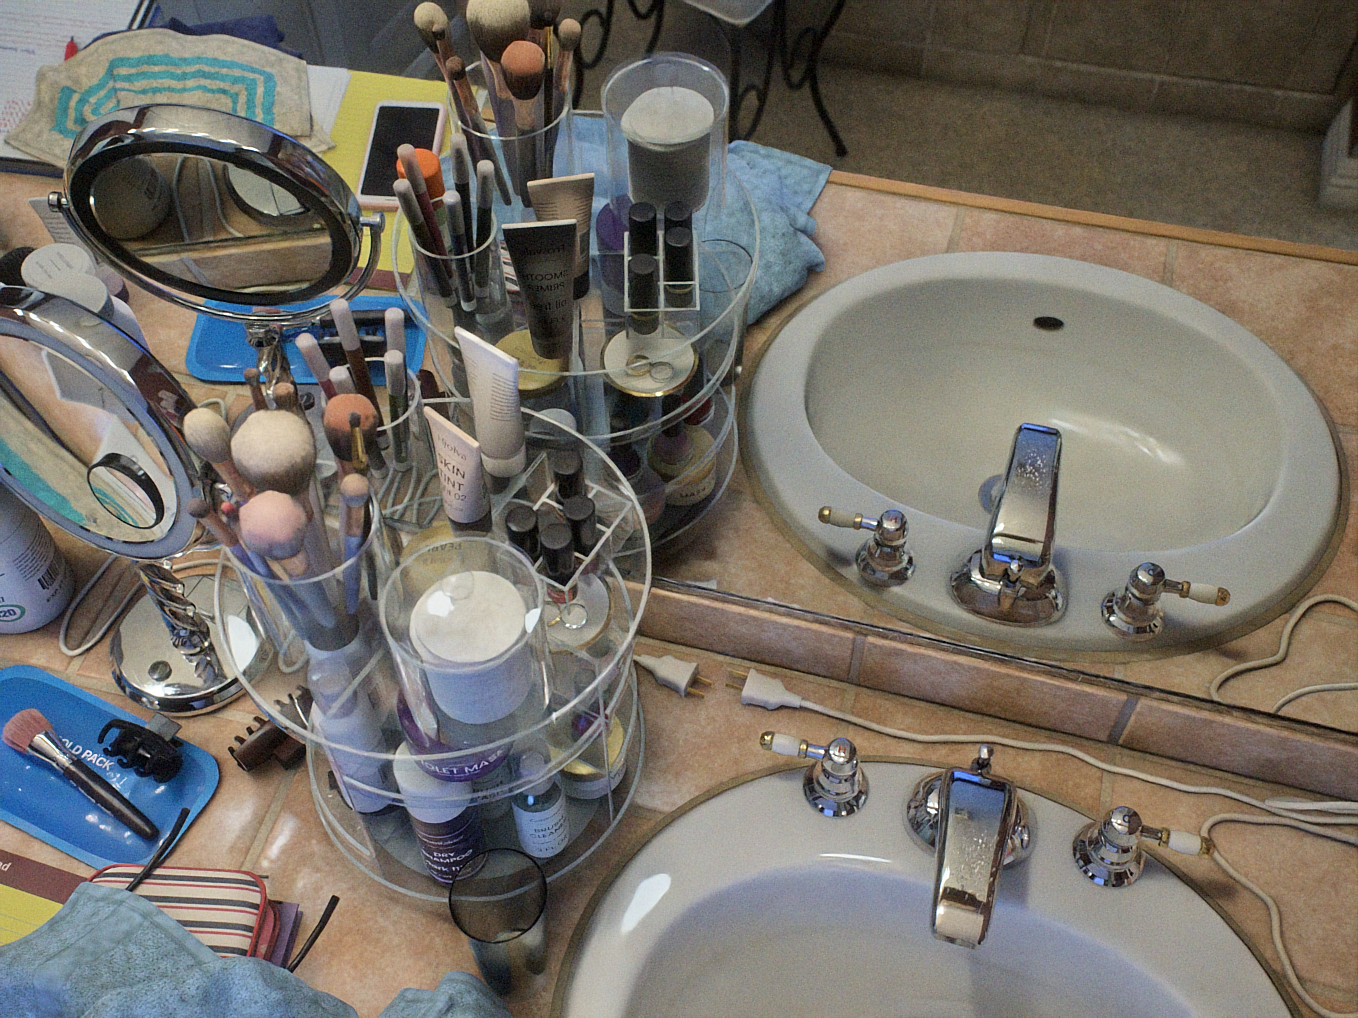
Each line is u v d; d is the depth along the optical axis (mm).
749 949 1216
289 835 1194
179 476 1012
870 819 1178
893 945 1218
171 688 1245
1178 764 1224
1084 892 1145
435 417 937
